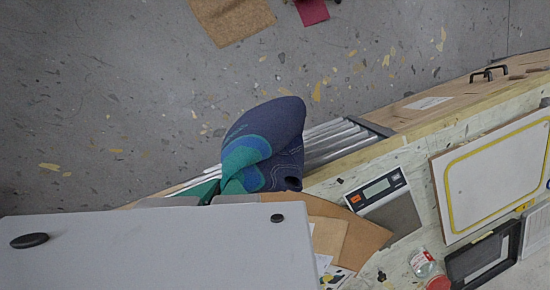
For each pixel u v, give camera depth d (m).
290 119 0.288
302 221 0.098
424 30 1.118
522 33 1.349
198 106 0.911
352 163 0.389
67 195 0.880
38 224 0.065
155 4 0.743
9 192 0.814
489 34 1.267
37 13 0.663
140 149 0.902
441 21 1.130
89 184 0.891
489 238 0.647
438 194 0.459
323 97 1.080
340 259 0.481
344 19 0.967
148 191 0.979
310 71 1.008
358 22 0.992
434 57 1.204
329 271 0.484
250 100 0.970
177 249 0.070
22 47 0.681
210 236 0.078
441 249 0.626
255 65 0.921
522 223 0.684
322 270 0.474
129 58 0.776
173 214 0.082
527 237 0.794
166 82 0.841
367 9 0.983
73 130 0.804
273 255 0.077
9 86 0.705
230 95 0.935
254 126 0.213
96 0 0.694
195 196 0.101
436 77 1.263
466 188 0.485
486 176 0.493
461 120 0.439
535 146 0.512
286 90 1.005
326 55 1.003
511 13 1.260
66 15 0.685
